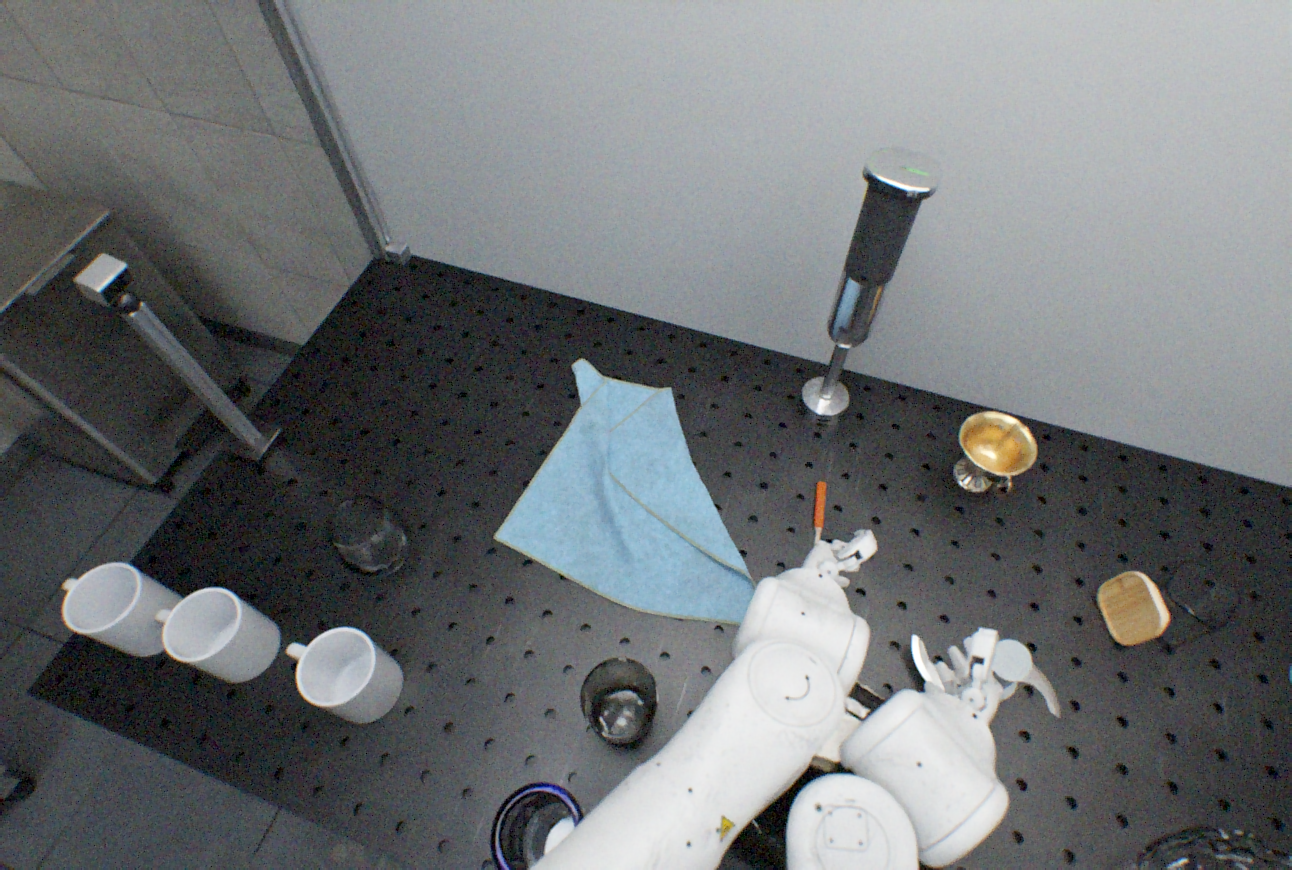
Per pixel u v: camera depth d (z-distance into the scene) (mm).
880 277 761
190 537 913
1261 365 805
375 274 1164
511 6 763
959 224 791
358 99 947
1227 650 825
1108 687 804
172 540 911
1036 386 948
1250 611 850
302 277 1740
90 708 801
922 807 467
